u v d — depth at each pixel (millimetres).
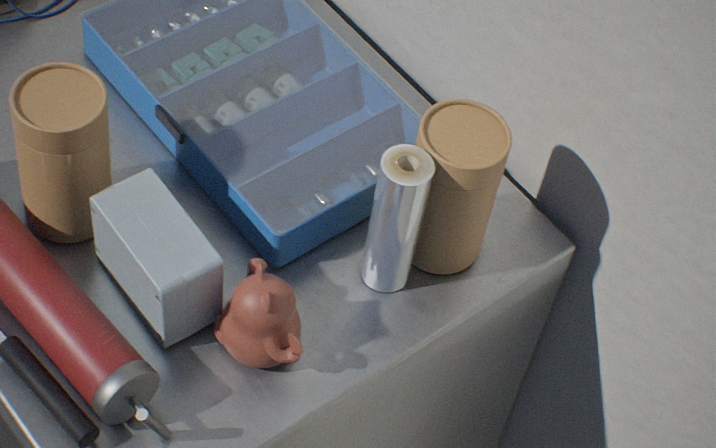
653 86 1105
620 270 1254
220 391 1121
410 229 1134
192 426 1098
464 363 1287
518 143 1293
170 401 1110
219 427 1100
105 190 1123
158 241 1096
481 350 1294
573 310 1346
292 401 1123
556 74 1199
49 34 1352
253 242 1209
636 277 1239
